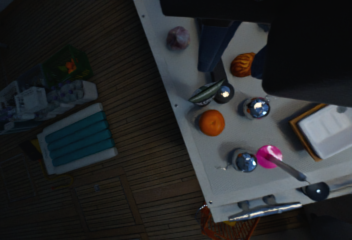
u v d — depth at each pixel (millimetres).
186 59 337
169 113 1213
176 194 1219
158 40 352
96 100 1381
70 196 1503
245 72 289
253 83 304
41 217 1630
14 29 1650
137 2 363
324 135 257
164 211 1250
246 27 304
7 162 1748
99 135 1279
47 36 1517
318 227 547
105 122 1300
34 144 1519
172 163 1220
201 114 304
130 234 1341
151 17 354
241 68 285
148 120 1259
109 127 1355
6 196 1783
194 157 341
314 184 294
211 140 329
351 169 265
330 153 235
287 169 227
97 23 1357
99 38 1355
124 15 1286
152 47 357
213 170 330
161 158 1241
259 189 308
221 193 327
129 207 1336
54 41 1494
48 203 1590
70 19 1435
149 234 1293
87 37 1389
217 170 328
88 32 1384
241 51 308
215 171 329
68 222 1526
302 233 951
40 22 1540
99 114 1287
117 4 1301
